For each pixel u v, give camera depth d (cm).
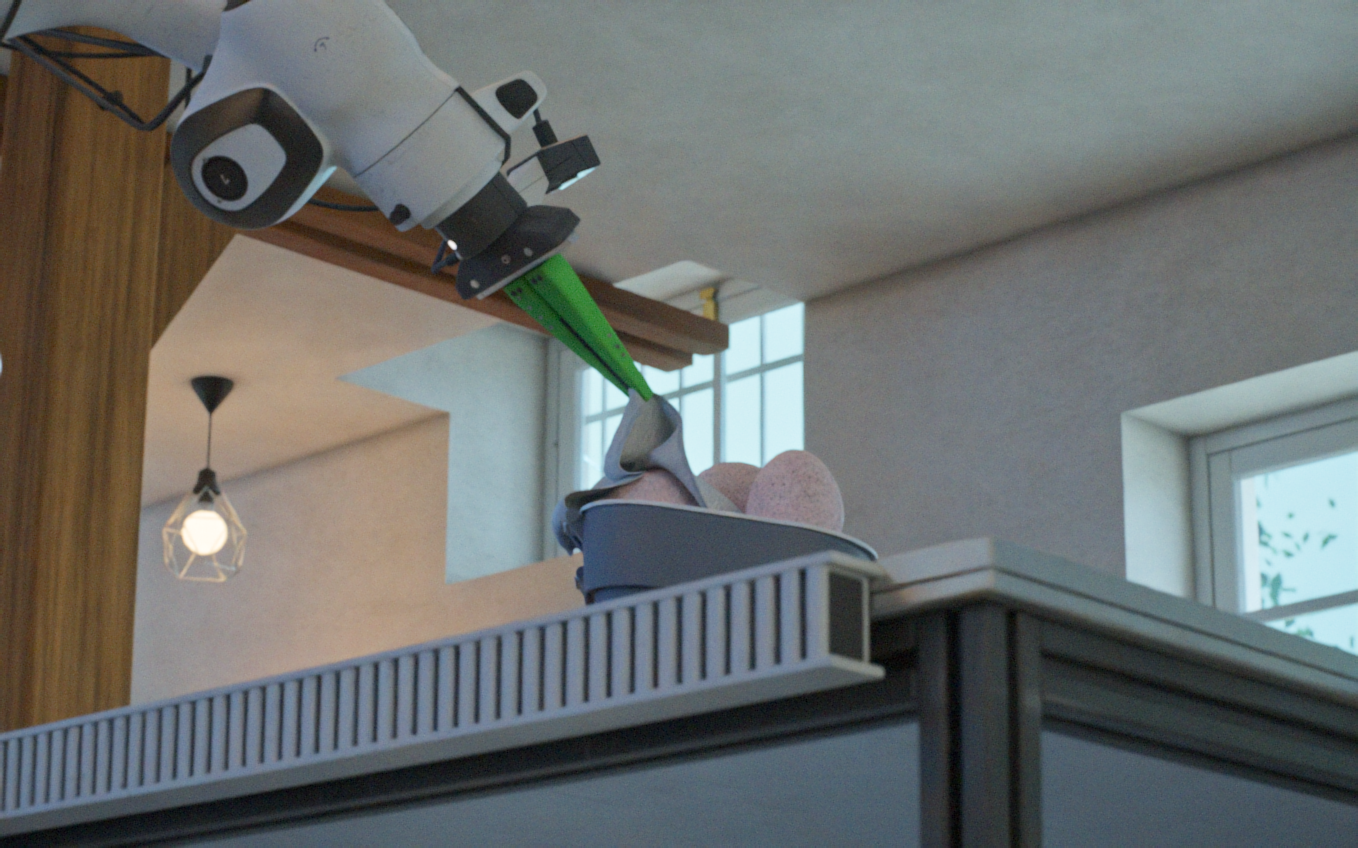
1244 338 561.4
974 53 523.5
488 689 125.6
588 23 513.8
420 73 186.5
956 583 113.9
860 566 115.4
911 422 615.6
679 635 119.3
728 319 704.5
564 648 123.6
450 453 715.7
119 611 422.4
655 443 193.4
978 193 585.0
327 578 737.1
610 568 181.6
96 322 430.3
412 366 713.0
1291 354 552.9
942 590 114.3
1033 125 553.1
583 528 185.2
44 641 412.1
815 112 548.9
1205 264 571.8
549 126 194.9
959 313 613.2
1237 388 563.3
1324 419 570.9
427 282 614.5
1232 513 581.9
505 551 721.6
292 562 748.3
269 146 186.3
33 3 191.9
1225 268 568.2
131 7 197.9
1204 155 565.0
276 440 741.0
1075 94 539.4
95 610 419.4
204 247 452.2
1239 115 546.8
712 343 653.0
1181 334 572.1
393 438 731.4
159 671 777.8
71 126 434.5
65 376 424.4
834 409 631.5
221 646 761.3
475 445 722.0
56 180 432.4
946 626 115.4
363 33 184.4
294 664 738.7
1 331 433.7
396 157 185.6
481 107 187.8
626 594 181.2
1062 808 155.5
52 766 145.6
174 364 686.6
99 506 423.8
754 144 563.3
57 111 436.8
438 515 713.0
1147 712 120.4
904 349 621.5
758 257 619.3
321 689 133.4
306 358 681.9
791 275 629.1
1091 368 585.8
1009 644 115.5
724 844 165.9
